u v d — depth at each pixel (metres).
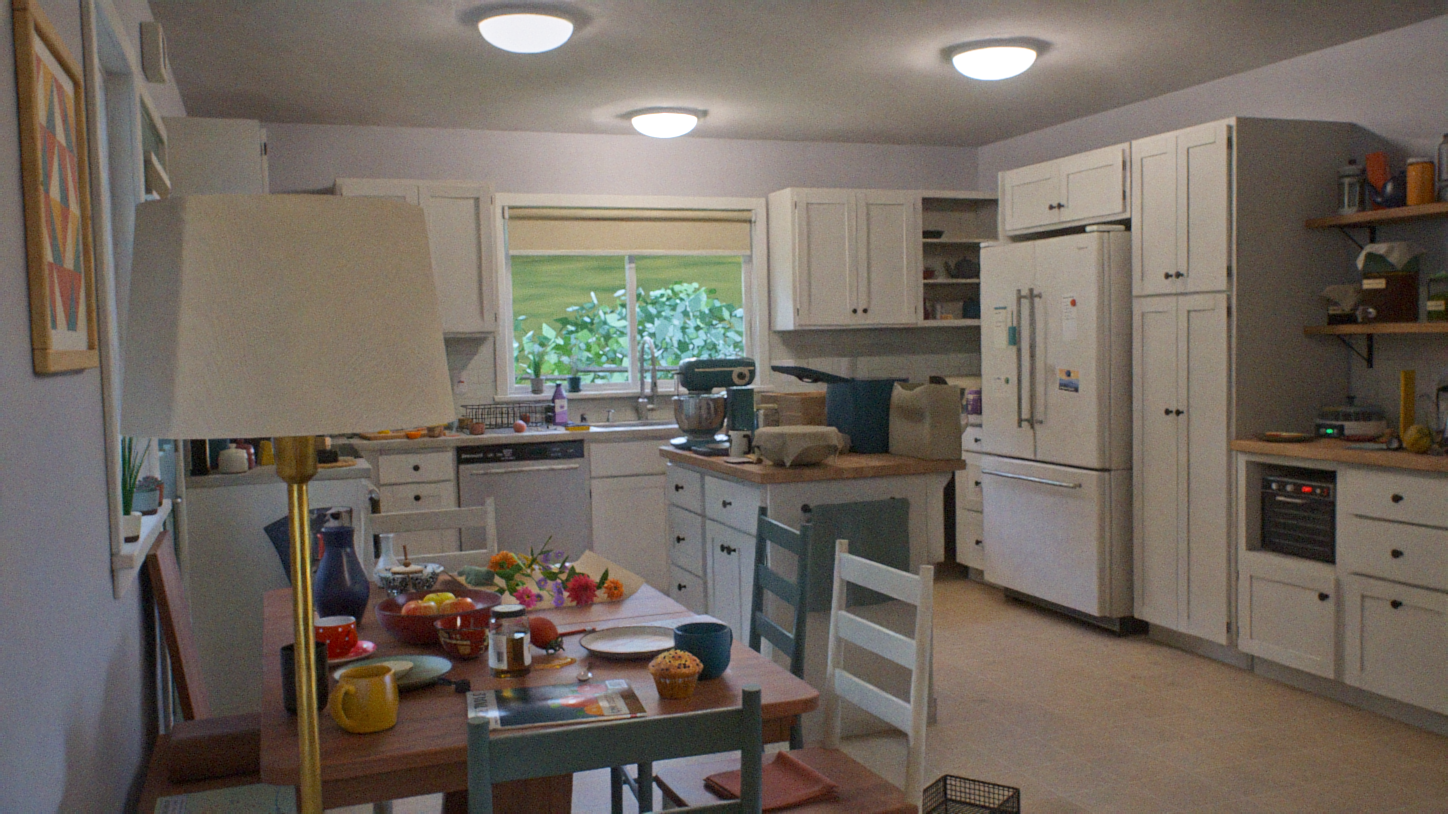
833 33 4.478
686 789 2.444
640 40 4.512
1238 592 4.715
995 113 6.204
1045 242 5.522
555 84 5.247
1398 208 4.352
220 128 4.202
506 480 5.824
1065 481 5.461
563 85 5.271
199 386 1.149
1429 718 4.039
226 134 4.209
